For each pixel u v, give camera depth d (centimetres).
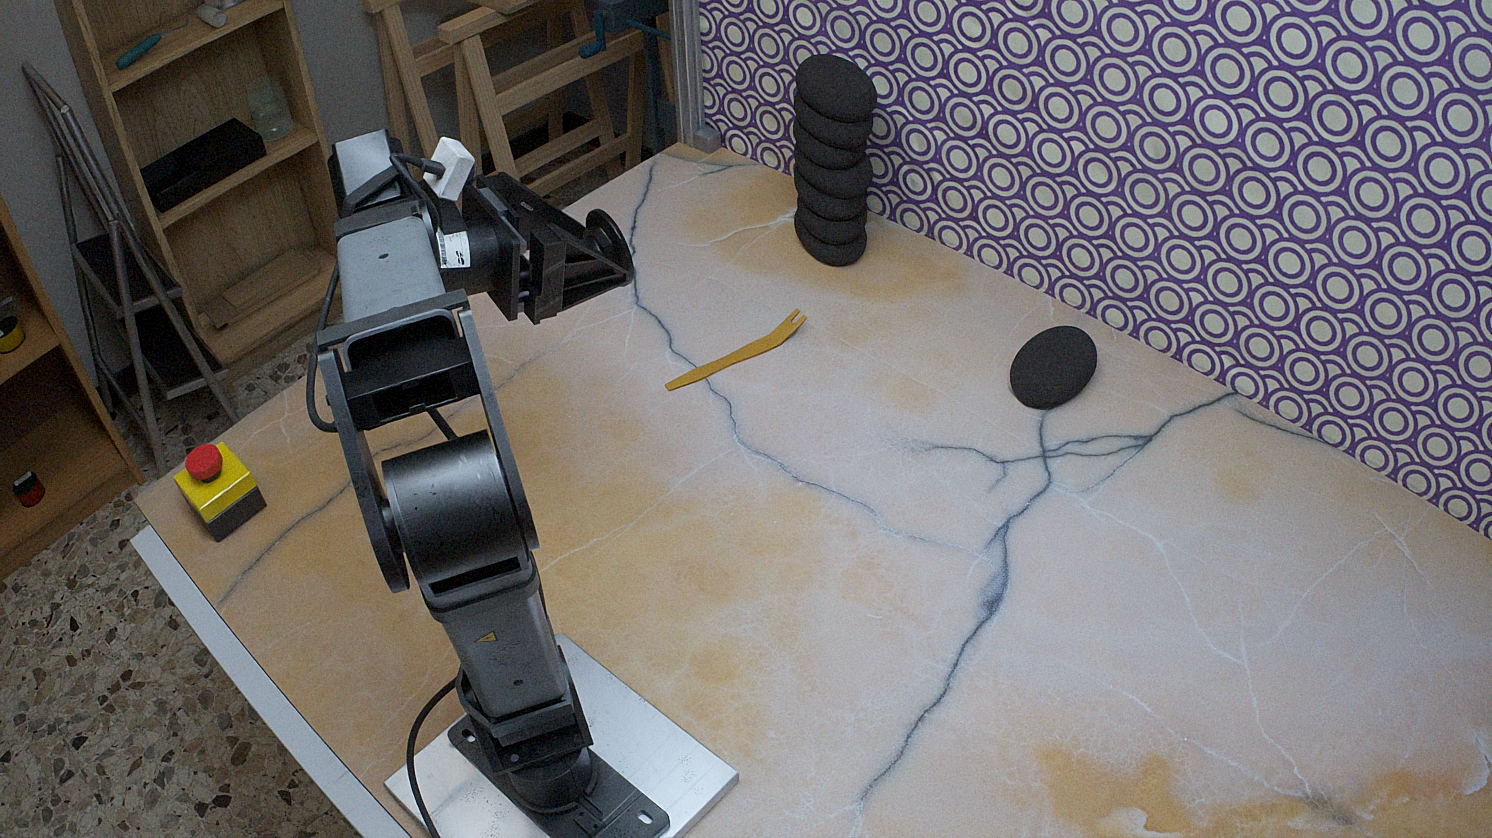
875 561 96.9
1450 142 76.5
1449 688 82.6
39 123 180.2
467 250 76.6
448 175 72.3
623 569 97.2
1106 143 104.8
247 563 98.4
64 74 179.2
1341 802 76.3
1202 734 82.4
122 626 184.0
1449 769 76.8
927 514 100.5
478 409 112.3
